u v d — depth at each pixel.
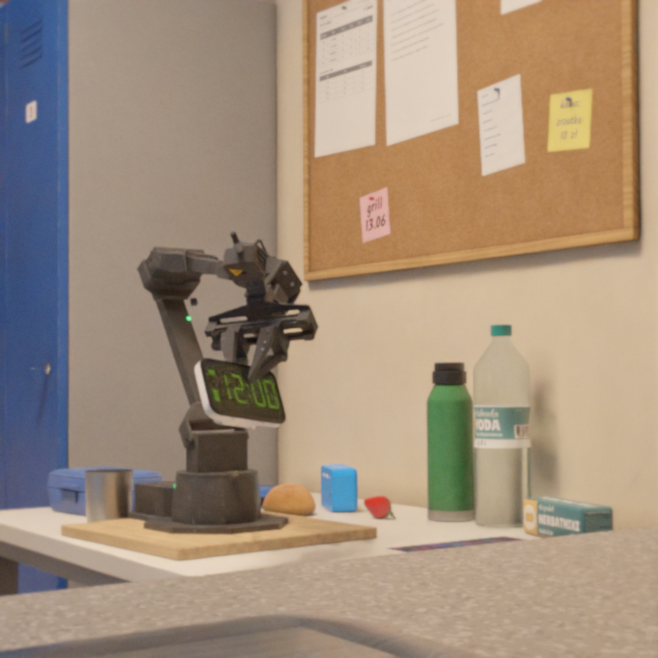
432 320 2.214
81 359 2.402
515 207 2.018
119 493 1.946
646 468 1.794
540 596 0.387
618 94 1.835
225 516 1.771
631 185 1.803
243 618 0.334
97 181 2.434
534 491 1.988
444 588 0.402
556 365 1.950
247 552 1.663
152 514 1.906
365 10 2.382
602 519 1.716
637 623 0.345
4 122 2.655
